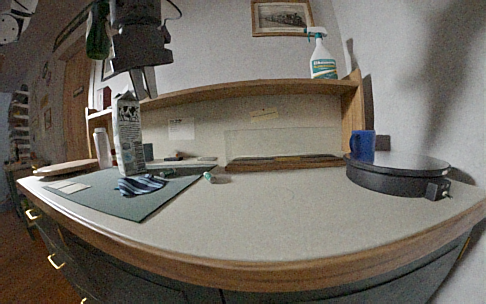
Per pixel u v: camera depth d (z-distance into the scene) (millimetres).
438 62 146
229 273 84
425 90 200
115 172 353
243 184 257
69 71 821
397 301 95
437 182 100
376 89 381
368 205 137
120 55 159
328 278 77
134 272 128
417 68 207
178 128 625
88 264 150
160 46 184
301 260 84
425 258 86
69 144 927
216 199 198
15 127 709
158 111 626
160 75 627
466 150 115
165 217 146
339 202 158
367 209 130
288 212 153
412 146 262
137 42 156
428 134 210
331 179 244
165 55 183
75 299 312
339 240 96
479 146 87
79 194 173
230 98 585
